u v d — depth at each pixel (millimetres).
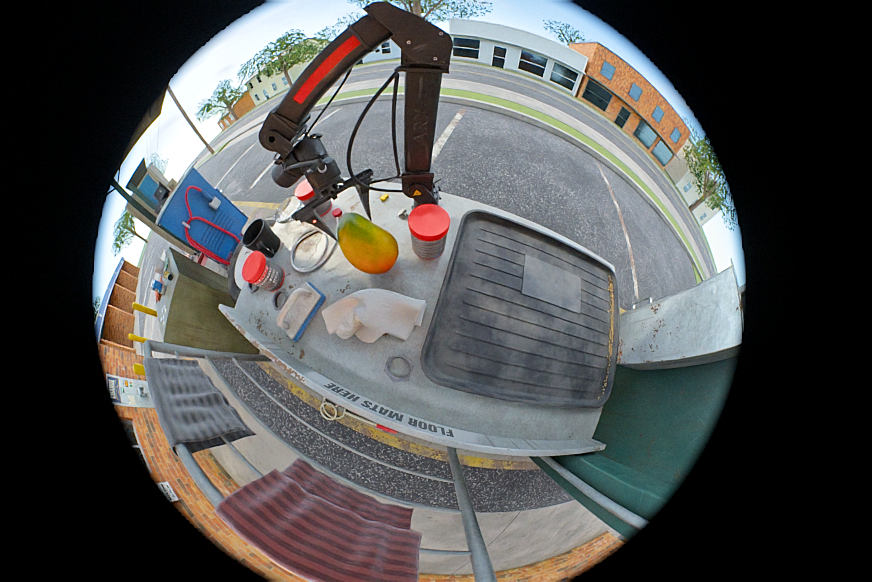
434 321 336
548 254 387
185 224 318
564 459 222
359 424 959
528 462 796
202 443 117
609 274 360
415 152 255
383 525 169
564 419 272
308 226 446
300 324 341
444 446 900
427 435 242
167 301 347
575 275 366
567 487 152
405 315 340
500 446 231
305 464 309
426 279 384
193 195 331
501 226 413
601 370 291
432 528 625
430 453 887
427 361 326
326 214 454
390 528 166
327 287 388
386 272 392
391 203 451
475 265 384
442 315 355
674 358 103
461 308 358
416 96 158
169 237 908
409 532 161
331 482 290
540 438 266
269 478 166
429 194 338
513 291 364
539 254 388
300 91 112
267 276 339
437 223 312
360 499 265
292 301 316
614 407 309
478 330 344
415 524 650
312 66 82
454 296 366
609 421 298
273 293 391
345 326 316
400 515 239
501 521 593
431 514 693
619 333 315
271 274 350
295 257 418
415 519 674
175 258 465
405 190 334
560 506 531
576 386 290
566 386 293
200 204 392
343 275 395
